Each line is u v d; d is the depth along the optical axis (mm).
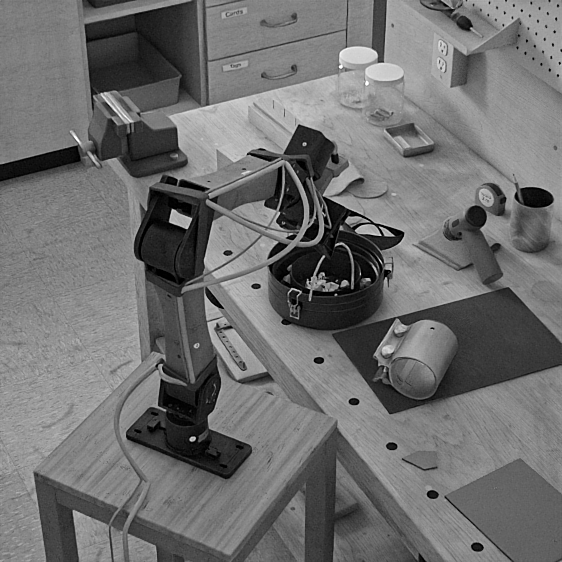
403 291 2478
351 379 2280
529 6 2510
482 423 2191
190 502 2005
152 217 1865
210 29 4192
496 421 2195
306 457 2081
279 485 2032
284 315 2403
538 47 2520
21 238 3969
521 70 2644
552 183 2655
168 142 2835
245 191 1934
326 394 2249
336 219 2158
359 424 2190
